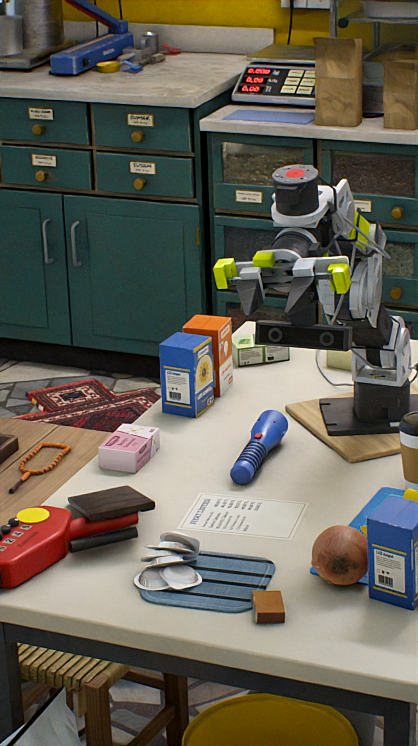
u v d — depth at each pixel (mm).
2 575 2034
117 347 4678
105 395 4589
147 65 4717
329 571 1989
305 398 2594
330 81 4142
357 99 4146
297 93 4382
